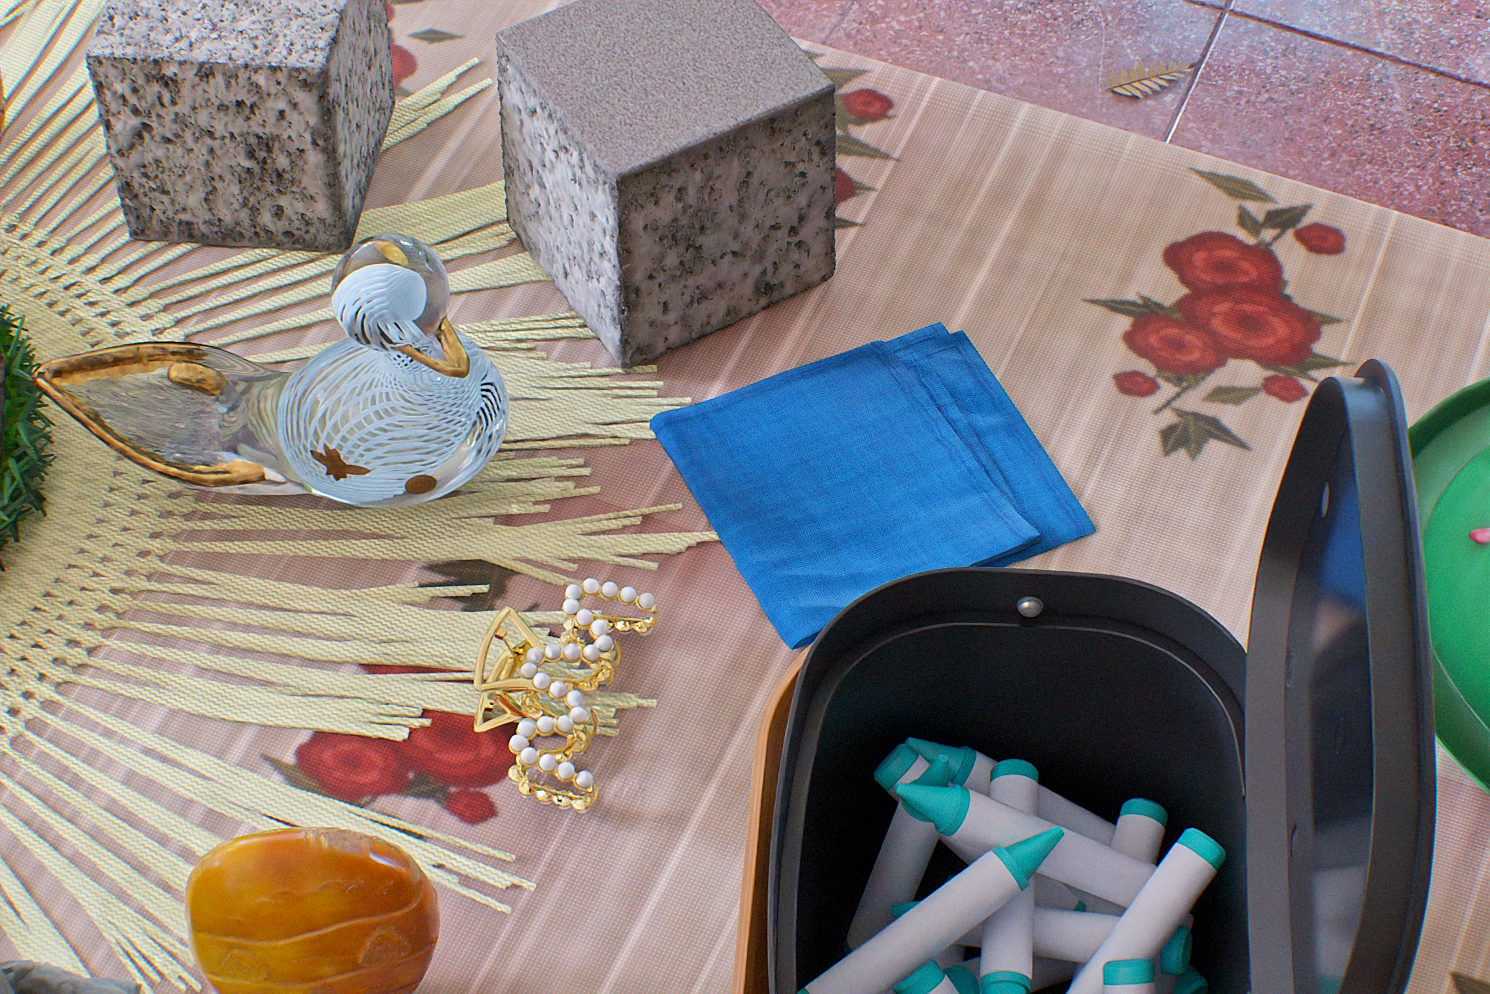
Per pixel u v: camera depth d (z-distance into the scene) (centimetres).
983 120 118.6
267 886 84.0
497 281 113.0
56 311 112.3
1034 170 116.8
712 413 107.6
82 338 111.3
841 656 85.1
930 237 114.5
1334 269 112.9
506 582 103.2
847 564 103.0
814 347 110.6
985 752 91.3
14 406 106.3
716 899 94.2
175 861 95.1
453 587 102.8
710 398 108.9
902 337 110.8
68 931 93.4
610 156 102.5
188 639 101.5
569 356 110.5
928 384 108.8
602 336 109.7
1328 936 71.5
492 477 106.3
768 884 77.6
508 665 98.3
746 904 82.1
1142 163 116.8
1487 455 102.0
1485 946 92.2
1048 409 108.4
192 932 85.9
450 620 101.8
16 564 103.7
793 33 238.7
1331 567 76.7
